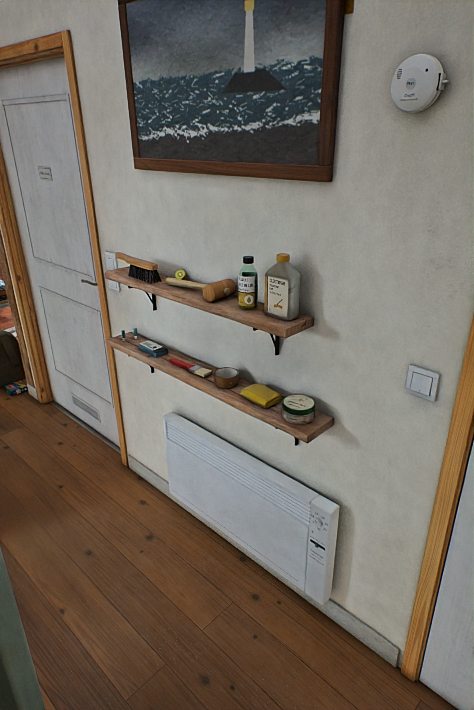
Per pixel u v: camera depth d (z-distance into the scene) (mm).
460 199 1093
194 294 1705
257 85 1349
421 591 1518
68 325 2877
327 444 1619
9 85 2460
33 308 3144
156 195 1833
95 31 1782
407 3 1048
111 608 1938
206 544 2229
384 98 1140
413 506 1453
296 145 1321
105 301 2338
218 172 1544
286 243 1474
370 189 1233
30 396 3510
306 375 1587
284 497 1756
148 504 2473
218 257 1703
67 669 1724
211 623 1874
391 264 1257
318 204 1353
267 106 1347
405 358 1314
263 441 1850
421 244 1186
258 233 1539
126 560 2152
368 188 1236
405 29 1066
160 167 1731
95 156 2031
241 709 1599
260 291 1613
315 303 1468
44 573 2096
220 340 1840
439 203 1127
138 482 2630
